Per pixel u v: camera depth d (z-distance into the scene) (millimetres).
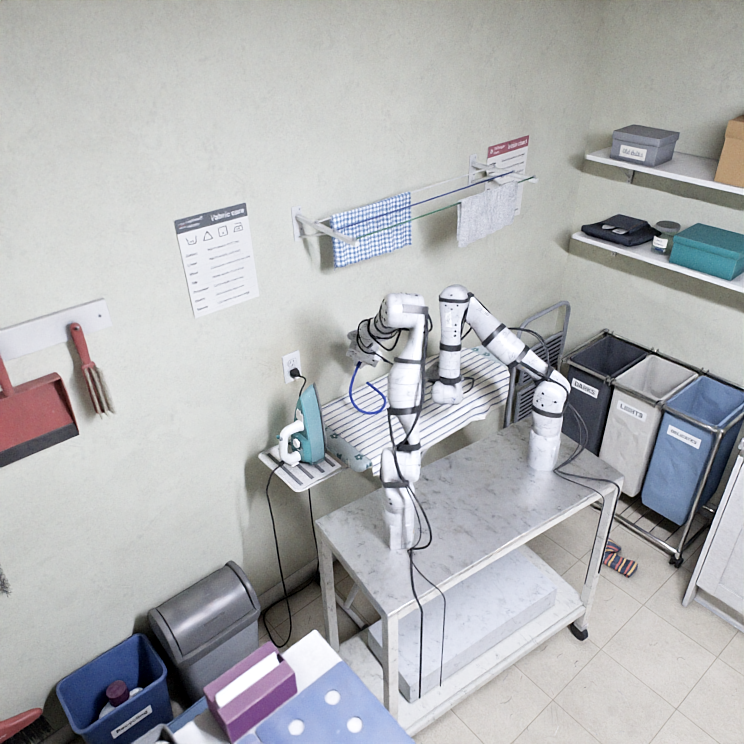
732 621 2622
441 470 2131
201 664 2174
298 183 1951
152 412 1951
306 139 1907
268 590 2689
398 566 1810
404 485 1707
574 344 3320
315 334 2256
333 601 2150
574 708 2354
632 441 2818
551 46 2442
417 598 1717
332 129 1952
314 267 2126
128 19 1475
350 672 1421
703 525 3061
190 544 2288
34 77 1404
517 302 3035
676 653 2527
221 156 1754
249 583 2244
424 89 2124
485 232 2162
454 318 1987
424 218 2377
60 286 1620
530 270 2992
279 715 1348
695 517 3103
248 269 1954
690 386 2708
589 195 2937
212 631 2164
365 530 1920
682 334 2850
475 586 2404
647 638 2580
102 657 2183
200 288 1873
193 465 2143
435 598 2363
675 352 2909
